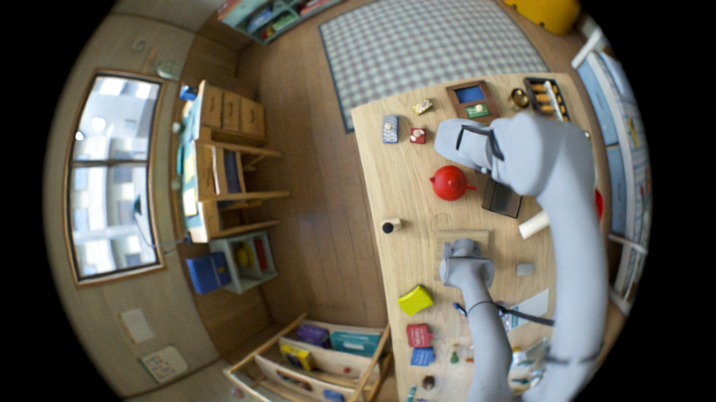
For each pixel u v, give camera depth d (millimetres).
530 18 511
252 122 1517
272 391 804
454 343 437
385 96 1224
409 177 492
